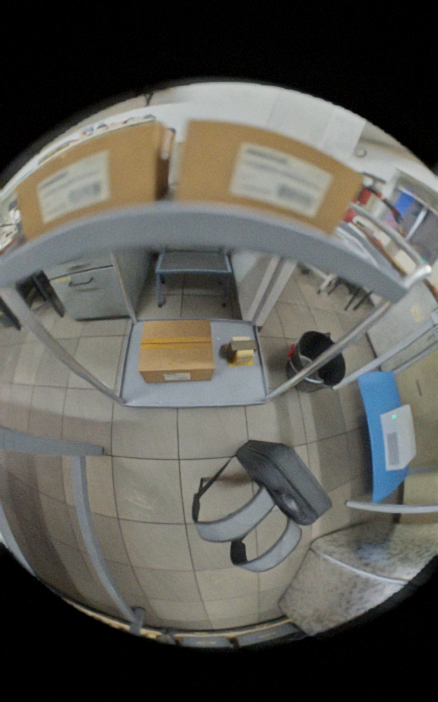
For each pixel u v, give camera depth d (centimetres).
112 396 53.5
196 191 12.2
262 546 57.6
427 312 65.6
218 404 70.5
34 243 6.6
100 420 72.7
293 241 12.6
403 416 64.1
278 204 13.7
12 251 7.4
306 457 82.8
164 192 16.5
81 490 40.1
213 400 73.1
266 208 14.3
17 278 8.3
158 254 124.6
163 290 114.2
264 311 93.5
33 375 70.1
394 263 86.1
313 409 95.7
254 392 77.7
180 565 46.5
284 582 42.9
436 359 61.3
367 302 172.1
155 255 124.9
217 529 26.6
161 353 63.3
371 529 46.9
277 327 116.7
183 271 90.8
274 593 37.4
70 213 9.3
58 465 55.4
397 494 73.5
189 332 69.1
